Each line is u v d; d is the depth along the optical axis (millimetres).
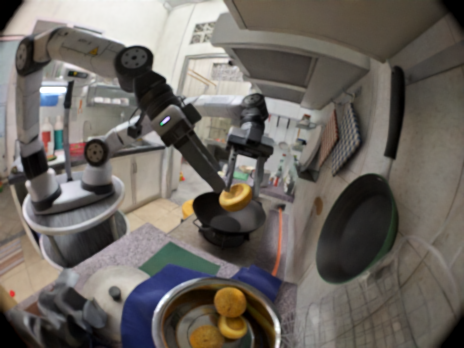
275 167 1625
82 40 113
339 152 390
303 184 949
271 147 358
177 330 210
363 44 157
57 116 795
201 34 1545
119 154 1347
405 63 103
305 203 743
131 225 1514
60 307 81
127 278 279
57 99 745
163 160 2117
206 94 4223
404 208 118
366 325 79
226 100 459
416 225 87
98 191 475
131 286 262
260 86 782
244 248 615
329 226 268
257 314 259
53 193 309
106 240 542
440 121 58
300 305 300
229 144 362
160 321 173
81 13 445
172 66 1761
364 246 166
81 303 138
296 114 1431
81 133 1219
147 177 1885
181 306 248
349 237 218
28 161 192
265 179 1190
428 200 76
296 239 669
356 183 226
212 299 300
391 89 126
